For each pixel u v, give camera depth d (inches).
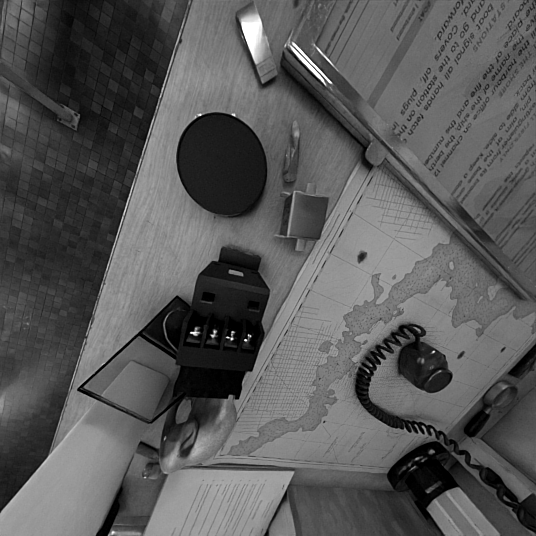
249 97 5.62
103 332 7.15
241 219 6.72
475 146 7.10
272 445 10.97
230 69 5.33
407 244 8.21
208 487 10.67
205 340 3.07
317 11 4.83
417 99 6.20
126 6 29.90
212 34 5.03
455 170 7.27
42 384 48.07
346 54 5.45
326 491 13.87
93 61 31.20
